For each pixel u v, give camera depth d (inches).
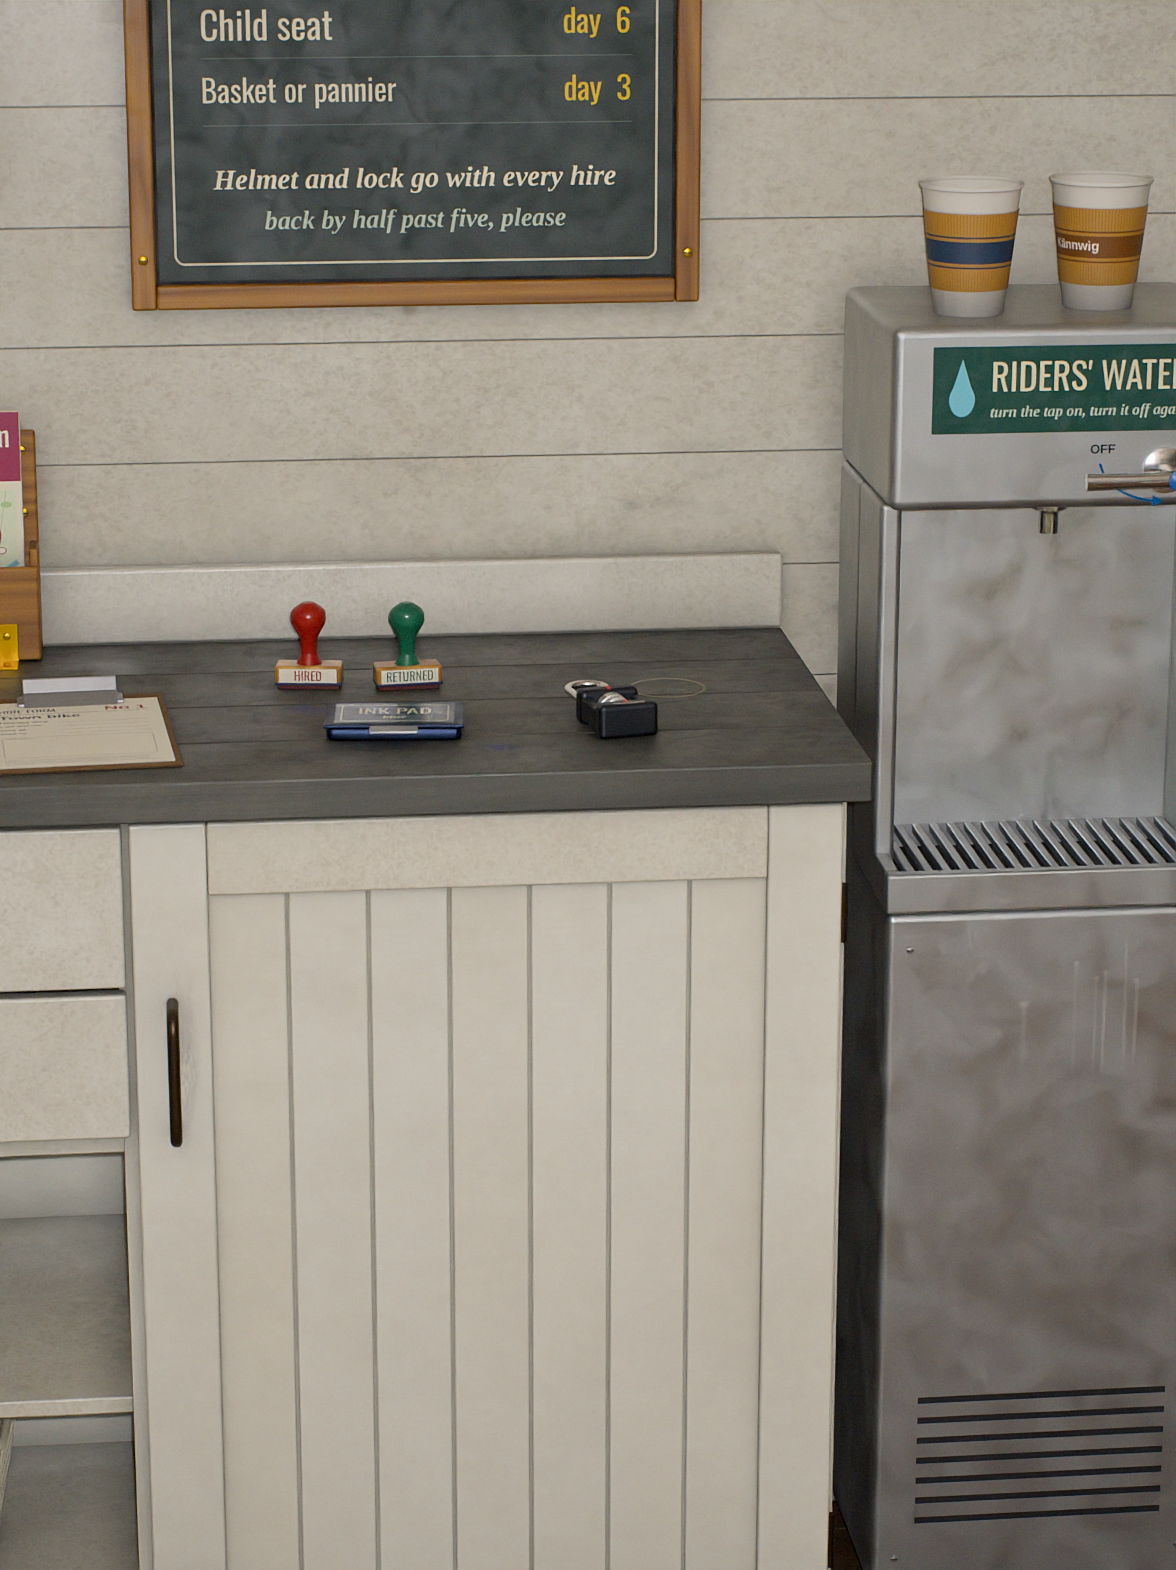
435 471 138.31
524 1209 126.71
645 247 136.38
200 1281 125.85
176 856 121.77
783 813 123.62
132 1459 144.84
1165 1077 135.11
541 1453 129.22
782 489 139.90
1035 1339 137.36
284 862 122.24
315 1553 129.32
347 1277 126.68
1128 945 133.57
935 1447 138.11
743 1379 129.29
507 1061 125.21
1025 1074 134.49
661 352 138.00
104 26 132.71
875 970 134.62
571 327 137.39
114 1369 130.45
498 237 135.70
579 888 123.84
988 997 133.53
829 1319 128.73
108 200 134.36
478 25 133.58
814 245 137.53
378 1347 127.50
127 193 134.36
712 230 136.97
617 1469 129.70
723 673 134.01
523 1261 127.22
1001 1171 135.41
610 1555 130.57
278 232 134.80
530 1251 127.32
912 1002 133.27
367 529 138.61
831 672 142.01
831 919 124.80
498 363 137.46
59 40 132.67
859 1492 140.96
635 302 136.70
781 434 139.32
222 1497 128.09
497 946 124.08
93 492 137.14
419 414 137.66
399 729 124.64
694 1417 129.48
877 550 131.87
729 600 139.99
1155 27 136.75
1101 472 129.98
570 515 139.30
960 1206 135.61
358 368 136.95
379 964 123.81
